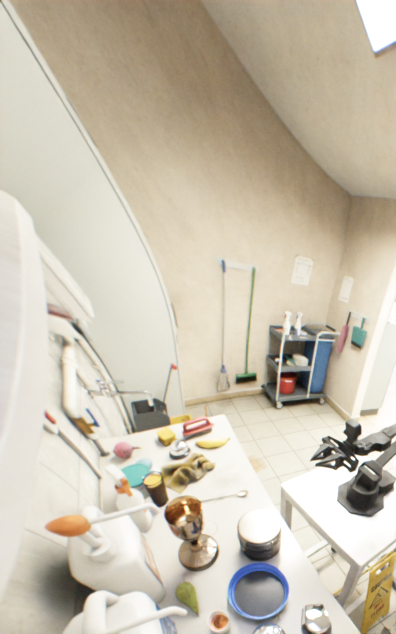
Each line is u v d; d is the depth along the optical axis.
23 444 0.152
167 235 1.602
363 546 0.984
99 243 1.135
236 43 1.438
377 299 2.310
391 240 1.929
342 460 0.788
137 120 1.424
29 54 0.984
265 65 1.396
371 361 2.764
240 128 1.568
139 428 1.477
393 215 1.819
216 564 0.741
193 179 1.553
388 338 2.791
